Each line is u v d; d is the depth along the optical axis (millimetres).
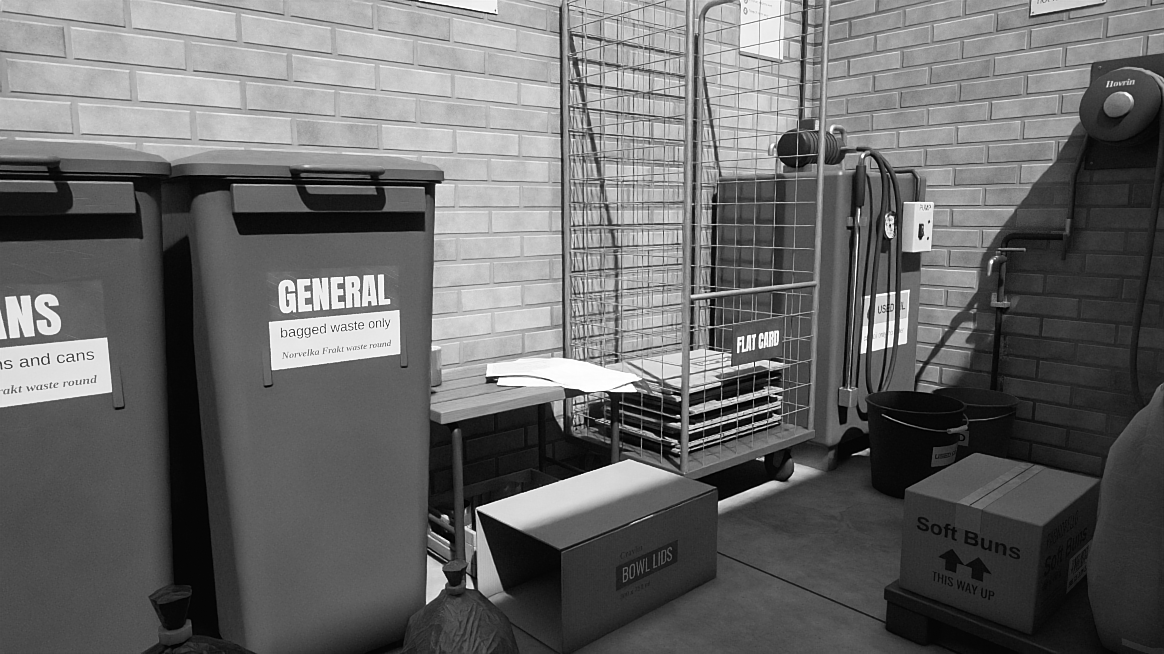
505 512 1694
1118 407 2486
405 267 1441
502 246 2279
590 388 1951
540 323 2405
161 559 1247
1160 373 2389
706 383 2125
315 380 1365
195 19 1679
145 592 1234
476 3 2126
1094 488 1591
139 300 1164
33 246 1065
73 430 1132
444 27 2074
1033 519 1411
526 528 1607
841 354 2557
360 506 1460
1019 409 2720
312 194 1289
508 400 1823
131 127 1623
